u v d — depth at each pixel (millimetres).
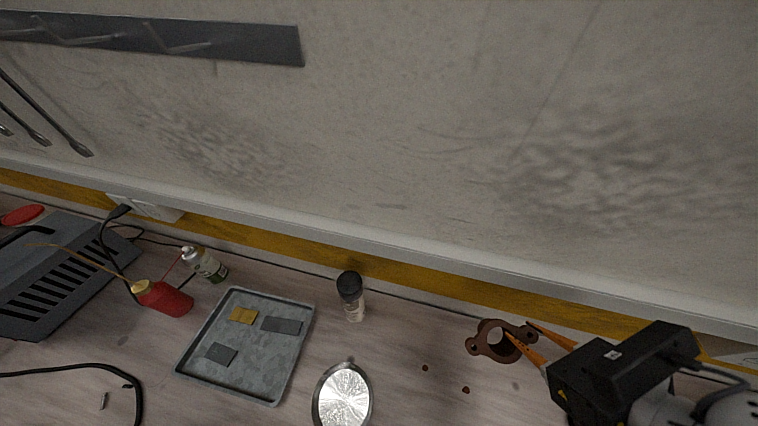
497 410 538
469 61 226
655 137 232
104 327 658
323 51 254
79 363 598
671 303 372
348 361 604
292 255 718
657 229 310
